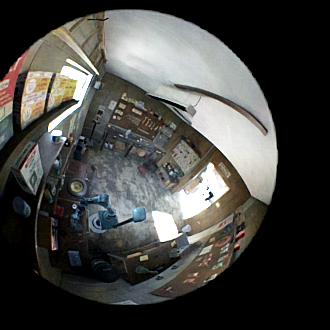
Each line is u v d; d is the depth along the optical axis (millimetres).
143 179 3603
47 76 104
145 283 335
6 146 60
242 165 868
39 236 270
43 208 544
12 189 161
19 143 90
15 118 78
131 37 272
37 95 113
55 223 544
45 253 258
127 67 1156
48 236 330
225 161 1963
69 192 1257
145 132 4145
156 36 189
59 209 896
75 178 1498
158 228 2164
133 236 1729
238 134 529
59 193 1186
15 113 72
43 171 362
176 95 1352
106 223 1118
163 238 1917
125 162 3853
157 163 5093
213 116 884
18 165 148
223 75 171
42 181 325
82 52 264
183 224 2607
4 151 53
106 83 2470
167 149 4663
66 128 1185
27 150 203
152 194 3198
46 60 119
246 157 568
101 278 397
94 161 3025
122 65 1126
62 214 879
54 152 490
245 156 592
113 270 596
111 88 2638
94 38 263
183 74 552
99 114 2749
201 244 960
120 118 3504
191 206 3730
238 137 567
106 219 1124
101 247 1229
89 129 3541
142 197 2879
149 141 4563
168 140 4725
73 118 1382
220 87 304
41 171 329
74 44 138
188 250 1045
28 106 99
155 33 157
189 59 283
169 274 427
